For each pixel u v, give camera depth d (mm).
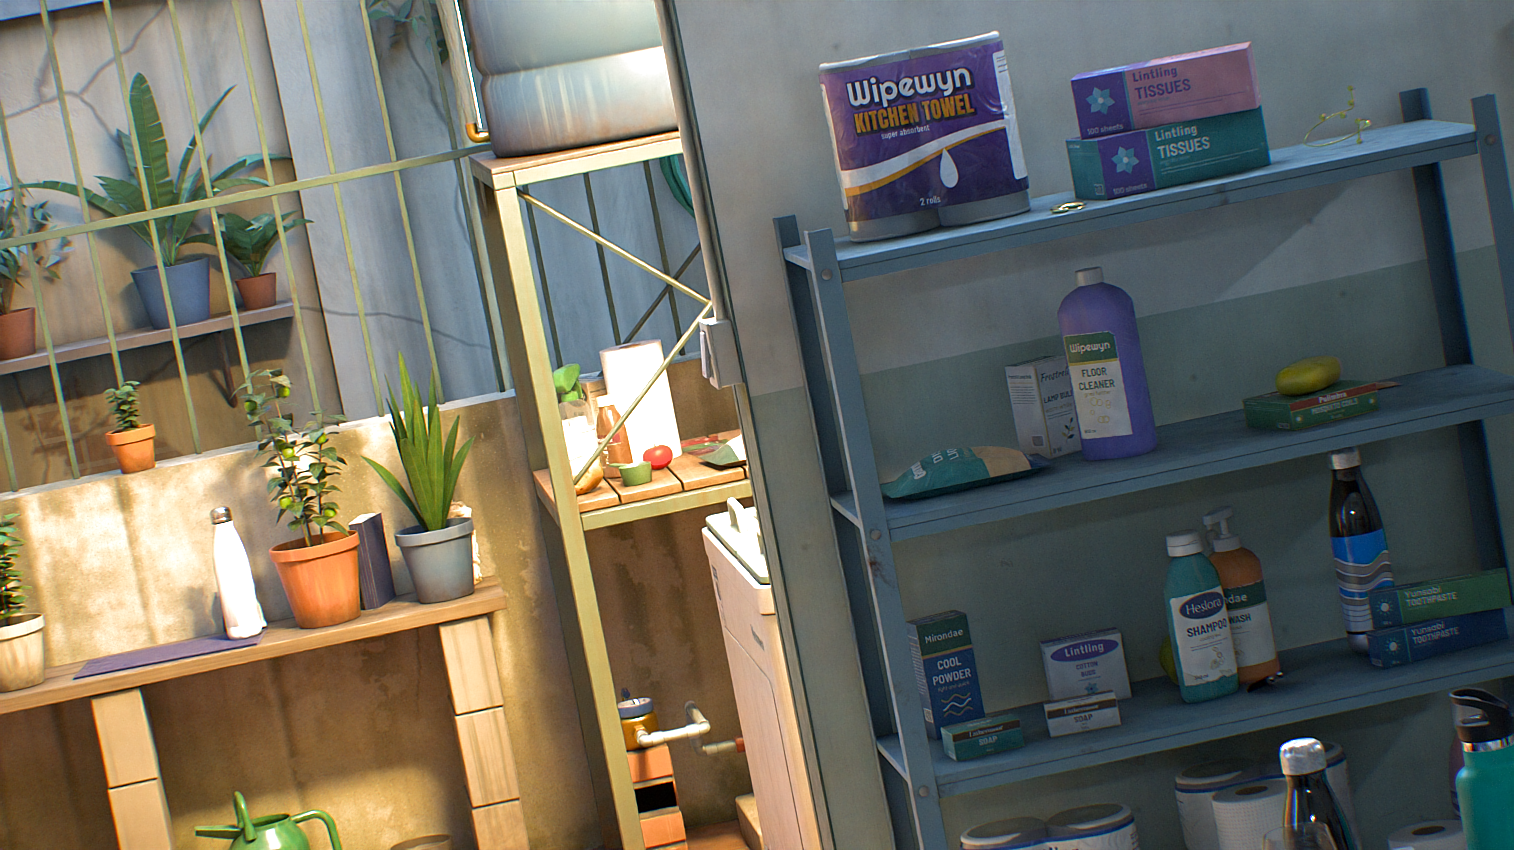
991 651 5768
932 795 5423
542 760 9183
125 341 10388
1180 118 5466
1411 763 5846
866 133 5485
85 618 9049
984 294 5722
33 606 9035
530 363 8349
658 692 9197
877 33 5675
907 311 5713
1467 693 4169
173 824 9109
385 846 9163
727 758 9227
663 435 8809
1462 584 5558
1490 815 4125
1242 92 5450
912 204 5490
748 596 7140
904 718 5410
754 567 7089
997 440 5742
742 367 5694
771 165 5675
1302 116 5747
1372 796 5844
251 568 9078
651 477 8538
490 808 8878
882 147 5485
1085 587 5774
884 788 5723
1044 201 5612
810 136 5678
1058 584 5769
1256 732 5818
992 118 5467
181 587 9065
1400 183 5770
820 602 5736
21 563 9024
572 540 8389
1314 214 5761
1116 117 5479
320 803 9139
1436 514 5818
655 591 9177
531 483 9126
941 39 5685
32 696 8742
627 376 8787
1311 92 5746
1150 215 5389
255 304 10497
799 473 5717
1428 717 5842
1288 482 5791
